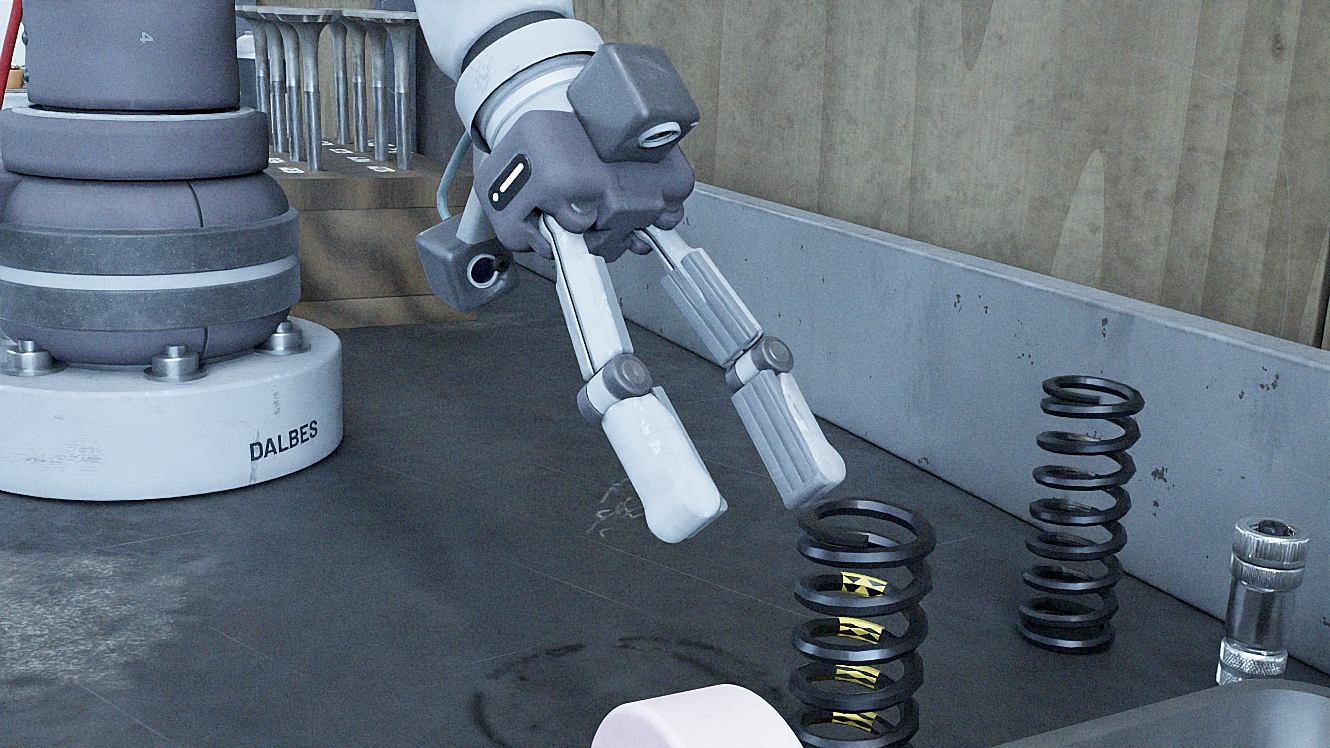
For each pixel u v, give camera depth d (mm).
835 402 715
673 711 274
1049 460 571
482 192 379
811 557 323
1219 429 489
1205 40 533
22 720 399
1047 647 467
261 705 412
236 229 585
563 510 582
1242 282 525
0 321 595
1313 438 454
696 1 906
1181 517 508
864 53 738
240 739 393
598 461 647
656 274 897
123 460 565
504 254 458
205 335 589
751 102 851
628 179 375
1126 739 347
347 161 958
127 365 590
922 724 416
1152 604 509
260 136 611
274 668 435
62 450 563
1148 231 566
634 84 360
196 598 484
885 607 319
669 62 376
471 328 905
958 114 671
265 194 610
